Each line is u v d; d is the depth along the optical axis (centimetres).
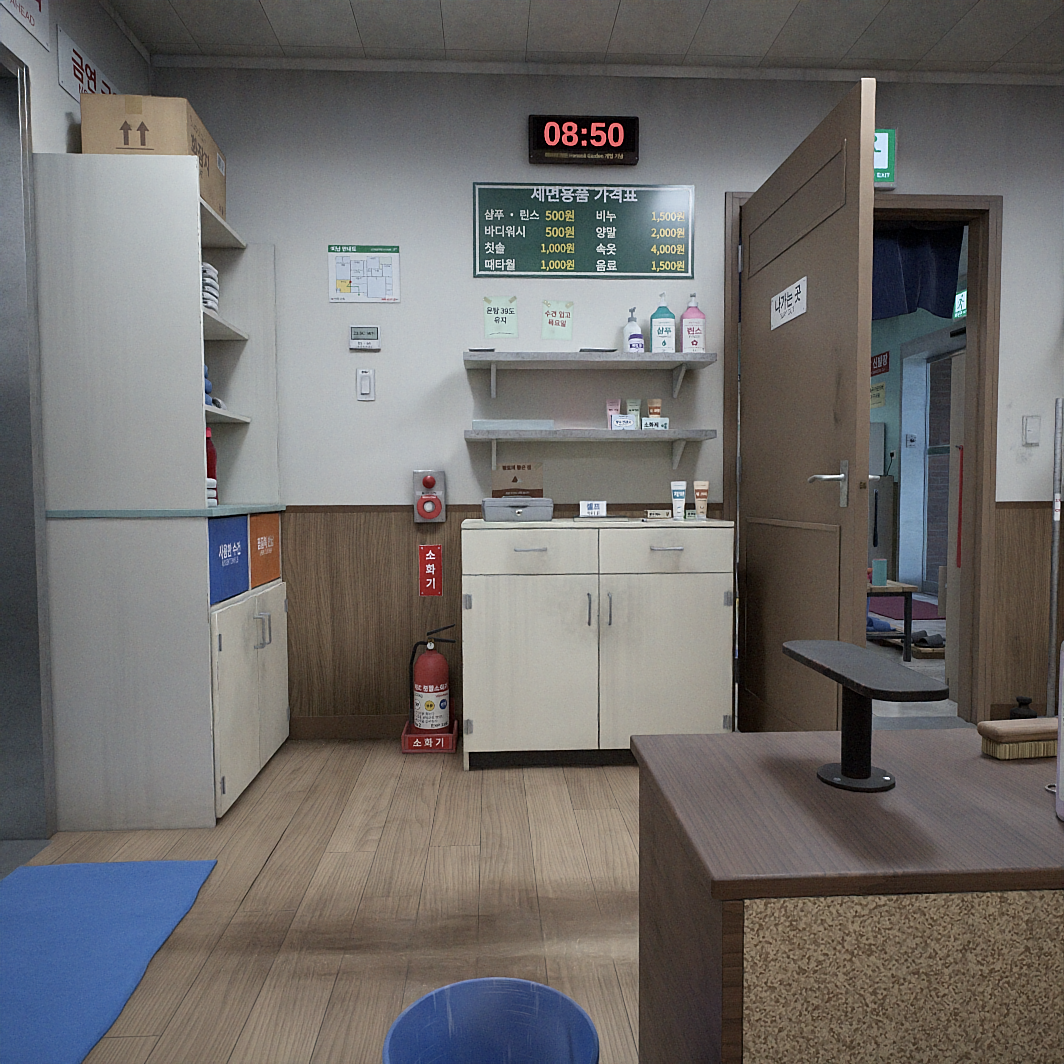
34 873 207.6
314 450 316.9
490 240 315.7
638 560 282.8
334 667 321.5
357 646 321.6
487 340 318.1
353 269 313.6
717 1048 76.2
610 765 290.2
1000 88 323.3
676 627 284.7
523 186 315.3
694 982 84.8
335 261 313.1
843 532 232.8
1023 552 333.5
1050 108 324.7
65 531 230.9
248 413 311.2
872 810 89.3
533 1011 119.3
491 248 315.9
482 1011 120.4
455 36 295.3
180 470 231.7
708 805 90.9
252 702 270.2
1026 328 328.9
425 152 313.2
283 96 309.5
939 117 322.6
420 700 307.9
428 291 316.0
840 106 232.4
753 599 308.5
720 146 318.8
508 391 319.6
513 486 321.5
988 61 314.3
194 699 235.3
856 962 75.1
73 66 248.7
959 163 324.0
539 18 284.3
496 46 302.1
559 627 282.6
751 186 320.3
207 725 235.8
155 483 231.5
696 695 286.4
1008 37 297.6
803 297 258.5
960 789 95.4
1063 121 325.2
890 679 89.3
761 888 74.3
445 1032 118.2
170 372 230.1
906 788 95.8
